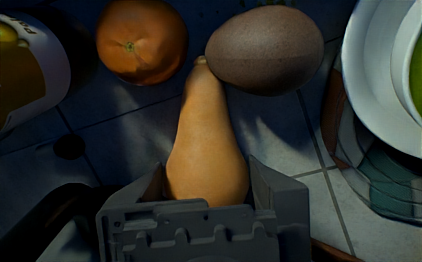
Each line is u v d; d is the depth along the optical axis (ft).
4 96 0.648
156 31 0.772
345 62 0.795
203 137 0.854
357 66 0.819
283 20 0.715
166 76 0.840
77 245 0.953
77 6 0.938
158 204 0.657
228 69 0.764
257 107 0.962
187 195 0.847
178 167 0.867
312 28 0.732
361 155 0.958
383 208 1.006
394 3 0.793
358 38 0.793
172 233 0.622
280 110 0.955
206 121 0.858
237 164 0.874
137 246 0.605
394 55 0.705
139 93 1.002
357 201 1.021
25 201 1.215
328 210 1.047
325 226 1.069
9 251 0.656
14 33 0.712
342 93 0.904
